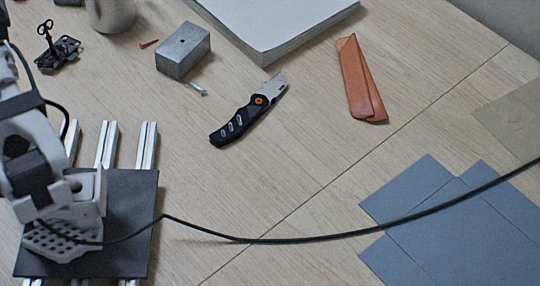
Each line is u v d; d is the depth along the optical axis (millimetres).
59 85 873
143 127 812
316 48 952
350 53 928
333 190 796
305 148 834
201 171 800
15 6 964
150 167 775
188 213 761
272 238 748
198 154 816
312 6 962
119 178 755
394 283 721
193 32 898
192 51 880
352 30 982
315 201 784
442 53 963
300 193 790
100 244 650
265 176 802
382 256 741
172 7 987
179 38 889
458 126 875
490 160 842
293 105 879
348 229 763
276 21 936
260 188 790
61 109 577
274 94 877
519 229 776
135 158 806
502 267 743
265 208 773
